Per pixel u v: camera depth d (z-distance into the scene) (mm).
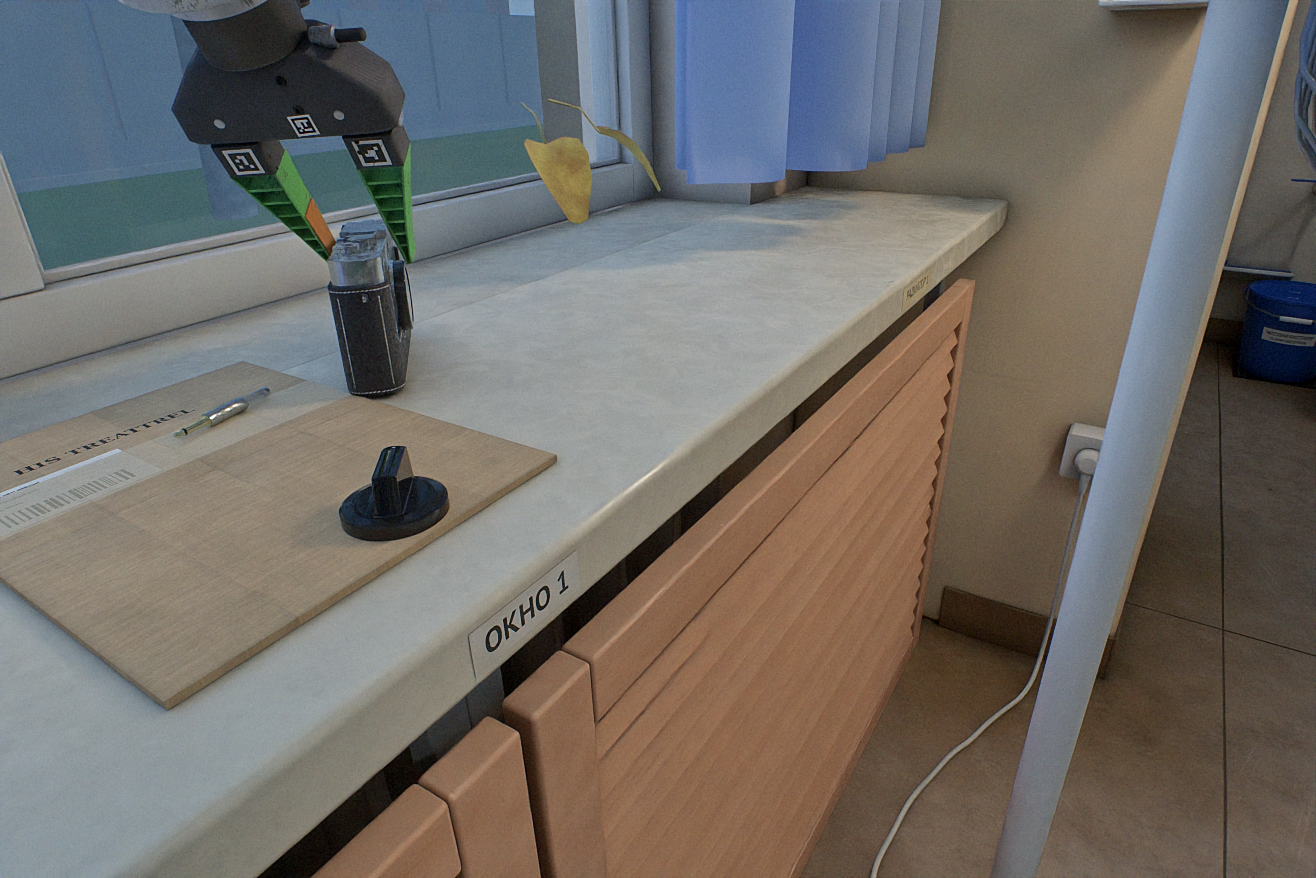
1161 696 1284
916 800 1119
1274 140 2497
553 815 398
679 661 497
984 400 1254
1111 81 1001
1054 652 460
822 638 796
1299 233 2554
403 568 336
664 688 502
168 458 425
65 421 474
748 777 686
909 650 1249
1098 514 412
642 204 1147
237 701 267
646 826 525
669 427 457
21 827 223
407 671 285
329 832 497
